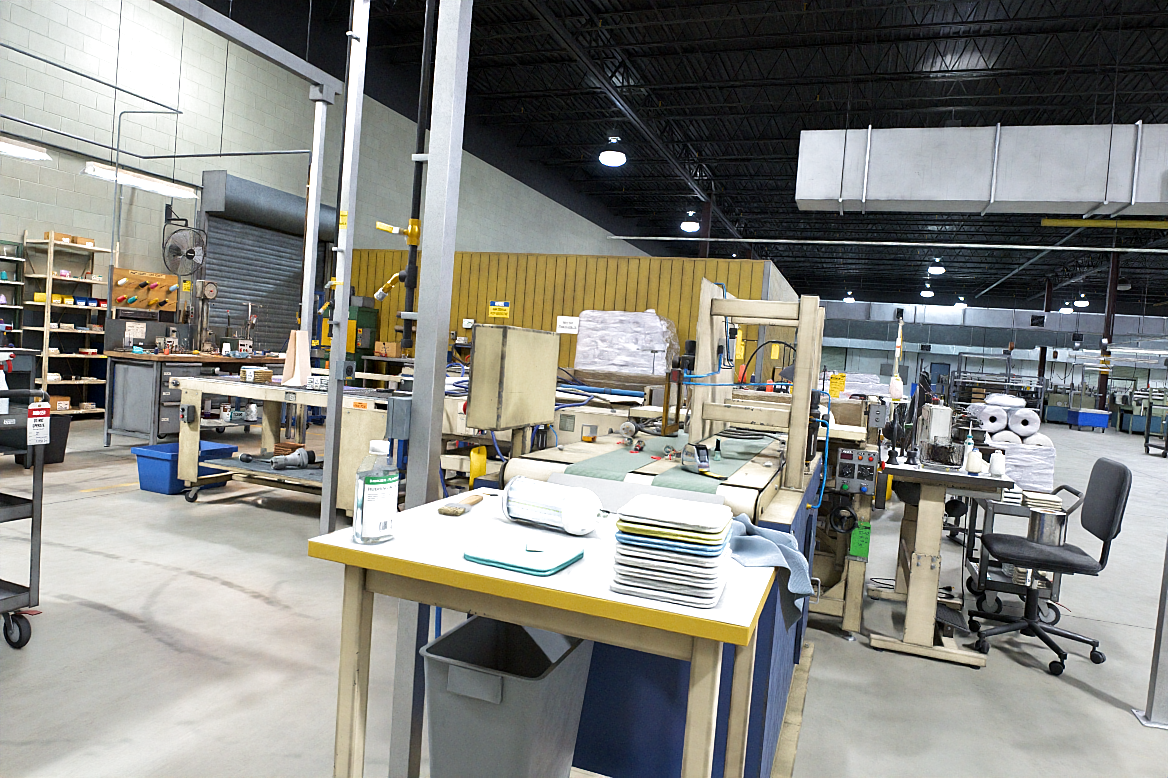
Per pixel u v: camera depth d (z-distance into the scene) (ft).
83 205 28.334
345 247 13.359
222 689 8.074
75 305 26.878
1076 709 9.170
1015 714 8.924
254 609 10.469
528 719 4.377
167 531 13.985
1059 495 27.691
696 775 3.600
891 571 15.153
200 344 24.955
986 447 17.443
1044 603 12.282
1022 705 9.191
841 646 10.792
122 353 22.039
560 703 4.820
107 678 8.083
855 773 7.360
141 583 11.110
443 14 5.955
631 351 31.539
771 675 5.624
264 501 17.070
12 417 8.288
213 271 34.300
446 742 4.584
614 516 5.445
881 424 10.955
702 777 3.590
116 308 30.018
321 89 19.428
